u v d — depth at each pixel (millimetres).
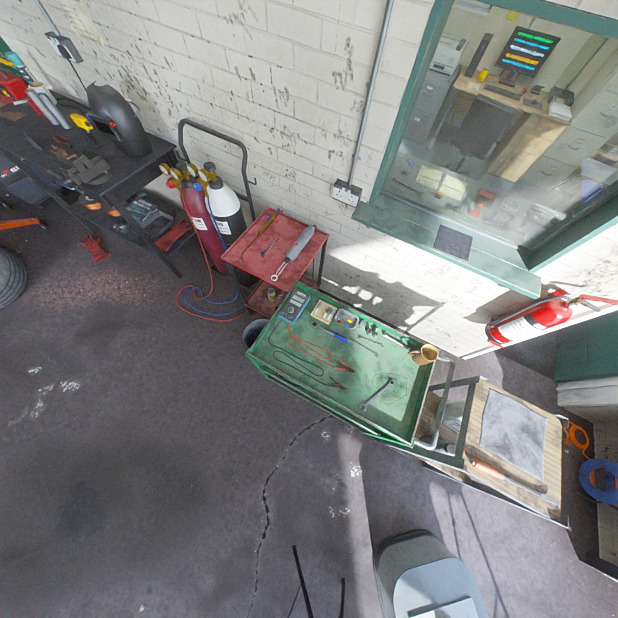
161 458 1470
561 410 1833
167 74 1115
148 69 1141
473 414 848
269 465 1504
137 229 1499
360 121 894
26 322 1764
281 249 1306
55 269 1979
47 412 1523
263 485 1455
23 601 1164
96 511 1334
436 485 1537
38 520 1297
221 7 812
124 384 1637
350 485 1495
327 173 1141
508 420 849
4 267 1698
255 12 780
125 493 1380
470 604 1081
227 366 1753
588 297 933
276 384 1728
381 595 1250
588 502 1572
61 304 1849
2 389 1558
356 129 923
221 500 1405
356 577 1310
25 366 1631
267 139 1145
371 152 967
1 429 1462
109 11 1003
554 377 1935
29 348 1685
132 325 1826
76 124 1345
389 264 1451
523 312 1138
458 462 783
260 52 865
